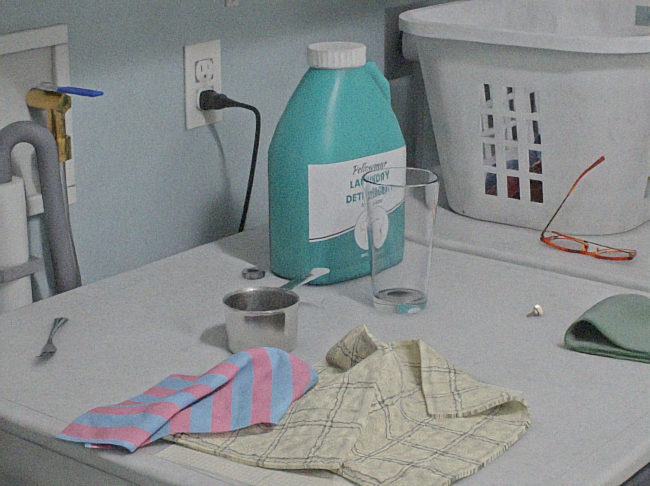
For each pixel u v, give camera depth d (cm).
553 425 128.6
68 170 175.3
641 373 140.2
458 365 142.9
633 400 133.8
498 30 178.1
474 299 162.1
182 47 189.1
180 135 191.9
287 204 166.1
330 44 167.6
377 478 116.8
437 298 162.6
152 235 191.0
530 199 196.9
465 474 118.2
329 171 163.0
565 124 179.6
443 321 155.3
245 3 197.3
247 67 200.0
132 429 124.2
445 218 194.3
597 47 171.5
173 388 136.2
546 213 186.5
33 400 134.9
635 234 186.4
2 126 166.8
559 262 175.1
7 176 162.5
